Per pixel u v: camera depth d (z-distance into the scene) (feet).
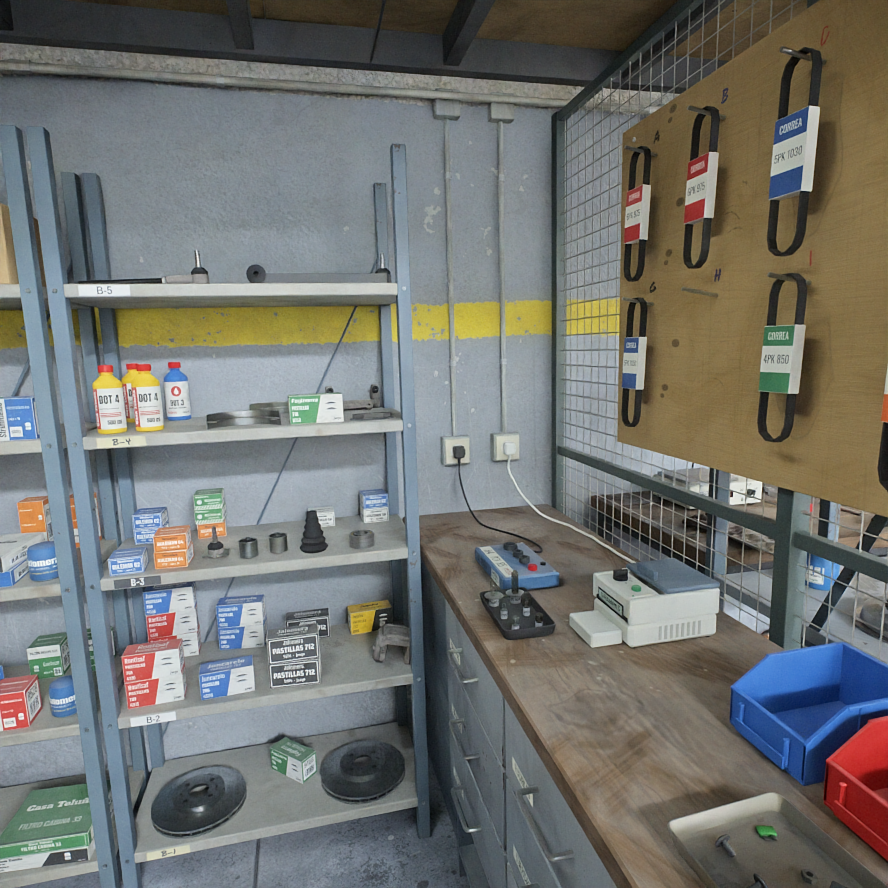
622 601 3.769
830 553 3.451
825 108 3.176
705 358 4.243
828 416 3.280
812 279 3.324
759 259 3.693
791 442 3.541
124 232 5.856
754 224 3.714
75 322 5.873
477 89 6.423
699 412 4.345
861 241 3.024
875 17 2.879
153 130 5.786
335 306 6.414
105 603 5.074
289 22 5.772
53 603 6.202
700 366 4.301
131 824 5.368
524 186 6.692
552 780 2.954
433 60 6.123
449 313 6.655
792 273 3.268
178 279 4.929
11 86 5.475
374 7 5.592
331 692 5.596
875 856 2.208
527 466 7.196
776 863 2.156
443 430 6.890
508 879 3.806
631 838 2.319
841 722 2.557
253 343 6.279
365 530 5.731
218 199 6.004
